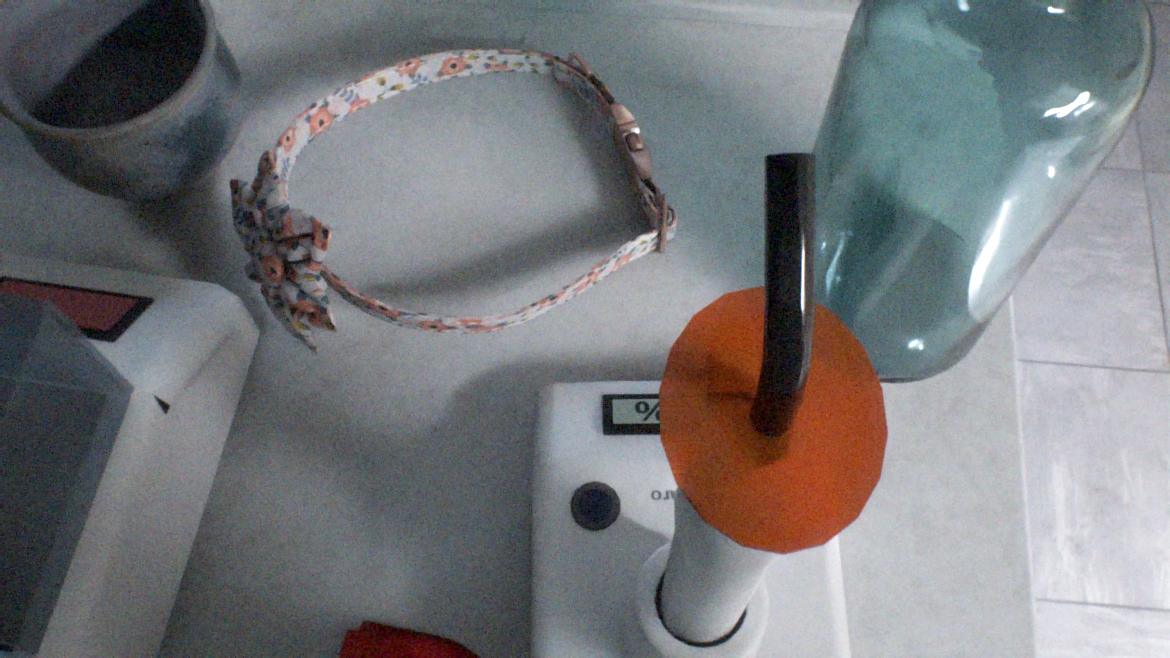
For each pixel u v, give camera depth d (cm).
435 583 42.8
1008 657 41.9
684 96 52.6
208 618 42.2
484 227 49.5
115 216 49.5
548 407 43.4
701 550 25.1
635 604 34.9
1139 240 151.3
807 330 18.5
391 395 46.1
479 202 50.0
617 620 38.7
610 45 53.8
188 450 40.0
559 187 50.4
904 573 43.2
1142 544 133.7
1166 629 129.5
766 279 18.6
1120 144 157.9
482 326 44.1
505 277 48.4
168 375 38.3
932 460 45.1
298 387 46.2
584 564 39.6
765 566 26.1
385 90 49.6
